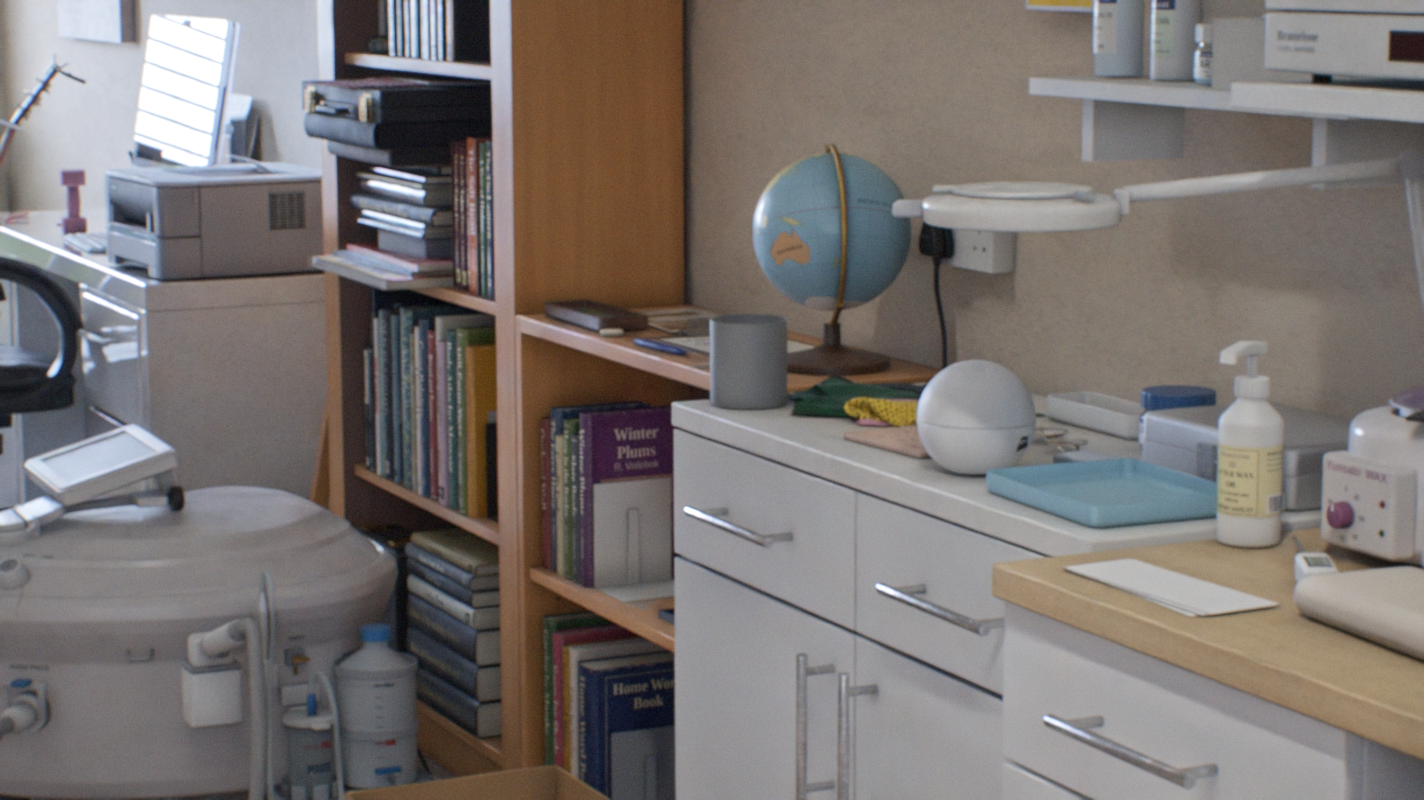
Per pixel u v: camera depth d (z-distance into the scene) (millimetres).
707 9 4267
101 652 4127
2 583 4143
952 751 2883
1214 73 2877
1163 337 3270
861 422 3248
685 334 3984
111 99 7449
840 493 3058
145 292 5290
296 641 4211
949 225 2675
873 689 3011
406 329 4751
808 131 4007
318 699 4226
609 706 4147
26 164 8381
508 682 4374
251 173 5685
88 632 4108
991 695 2812
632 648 4222
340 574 4265
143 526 4260
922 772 2941
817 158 3632
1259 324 3106
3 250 6341
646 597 4064
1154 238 3272
